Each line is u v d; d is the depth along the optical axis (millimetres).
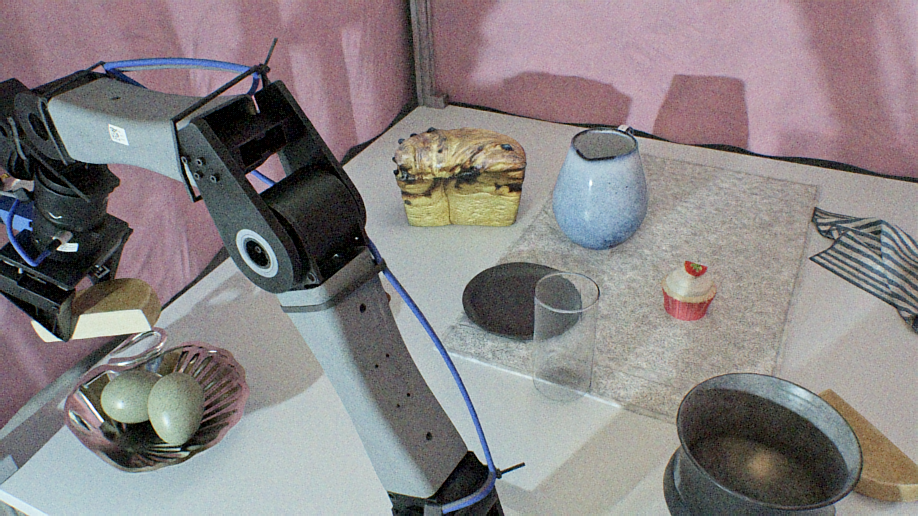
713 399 701
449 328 965
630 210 1027
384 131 1555
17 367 876
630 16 1306
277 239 467
